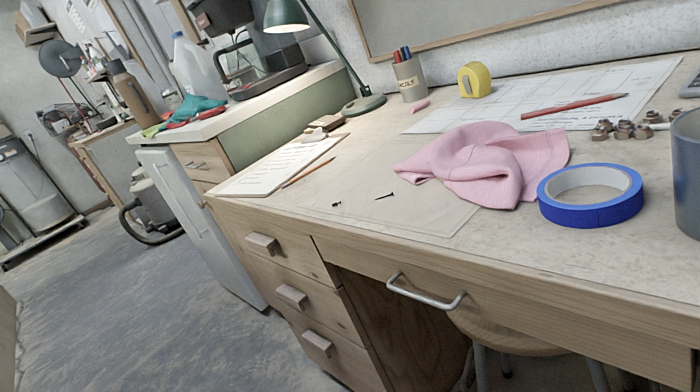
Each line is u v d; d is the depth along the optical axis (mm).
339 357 1048
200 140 1078
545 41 864
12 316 2783
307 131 1194
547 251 391
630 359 369
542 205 431
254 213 830
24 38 4017
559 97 719
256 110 1145
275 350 1540
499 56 954
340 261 706
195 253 2675
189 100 1444
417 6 1022
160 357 1780
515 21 867
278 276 1033
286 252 885
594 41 799
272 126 1183
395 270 586
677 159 321
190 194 1482
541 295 376
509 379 1088
